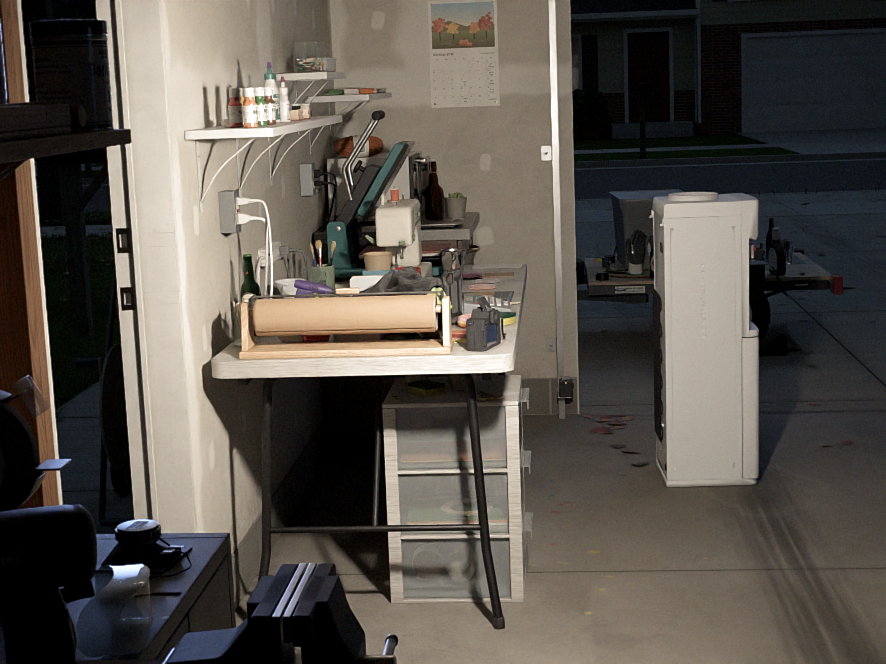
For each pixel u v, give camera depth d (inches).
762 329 291.11
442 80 240.57
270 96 154.43
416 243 192.57
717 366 199.15
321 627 50.95
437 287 159.87
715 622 152.17
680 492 199.73
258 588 52.48
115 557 76.42
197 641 53.40
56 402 273.47
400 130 242.61
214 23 157.98
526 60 239.17
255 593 51.98
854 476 204.34
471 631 152.25
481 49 239.26
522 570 159.54
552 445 227.93
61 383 288.20
